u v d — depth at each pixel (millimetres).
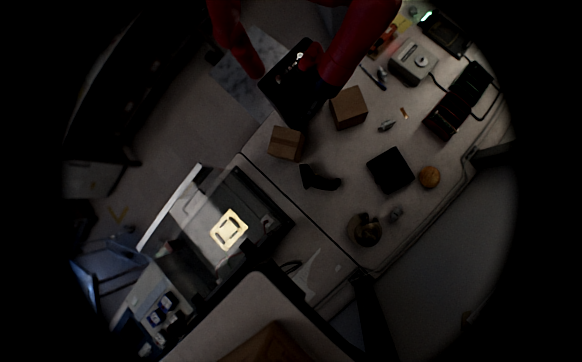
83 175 1695
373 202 746
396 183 695
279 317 281
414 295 507
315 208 790
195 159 1930
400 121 729
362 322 502
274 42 969
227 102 1869
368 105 754
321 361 267
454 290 402
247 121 1823
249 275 291
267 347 231
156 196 2025
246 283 292
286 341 263
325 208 782
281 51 961
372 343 406
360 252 752
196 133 1933
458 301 369
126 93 1755
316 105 488
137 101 1831
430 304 433
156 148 2036
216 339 302
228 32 589
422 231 707
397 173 694
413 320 438
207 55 1885
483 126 662
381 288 672
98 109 1885
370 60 753
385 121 721
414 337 393
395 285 618
